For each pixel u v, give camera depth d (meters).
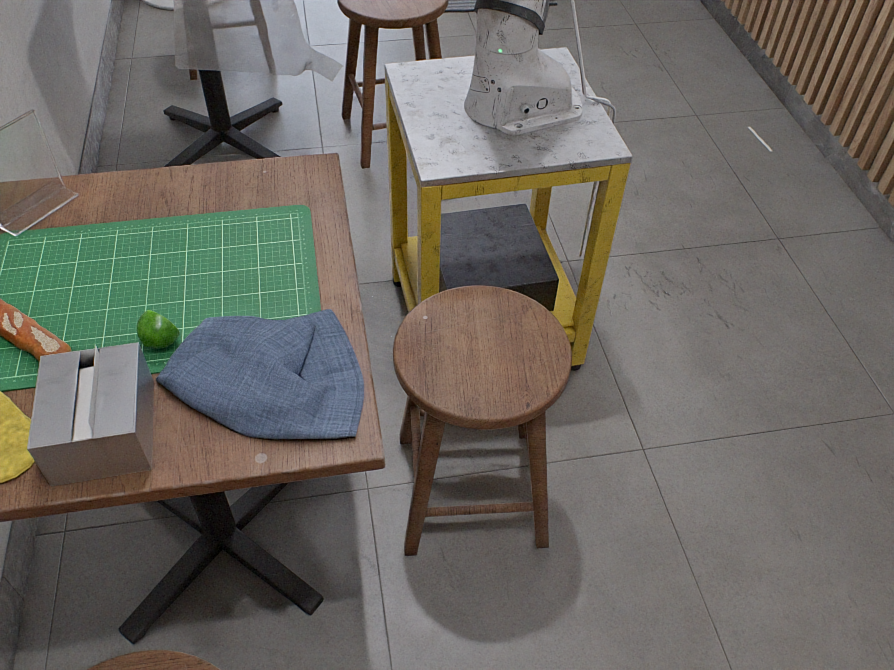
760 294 2.109
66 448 0.873
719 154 2.508
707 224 2.288
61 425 0.880
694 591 1.569
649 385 1.901
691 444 1.794
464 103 1.564
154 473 0.930
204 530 1.528
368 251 2.181
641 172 2.439
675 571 1.595
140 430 0.904
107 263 1.151
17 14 1.880
